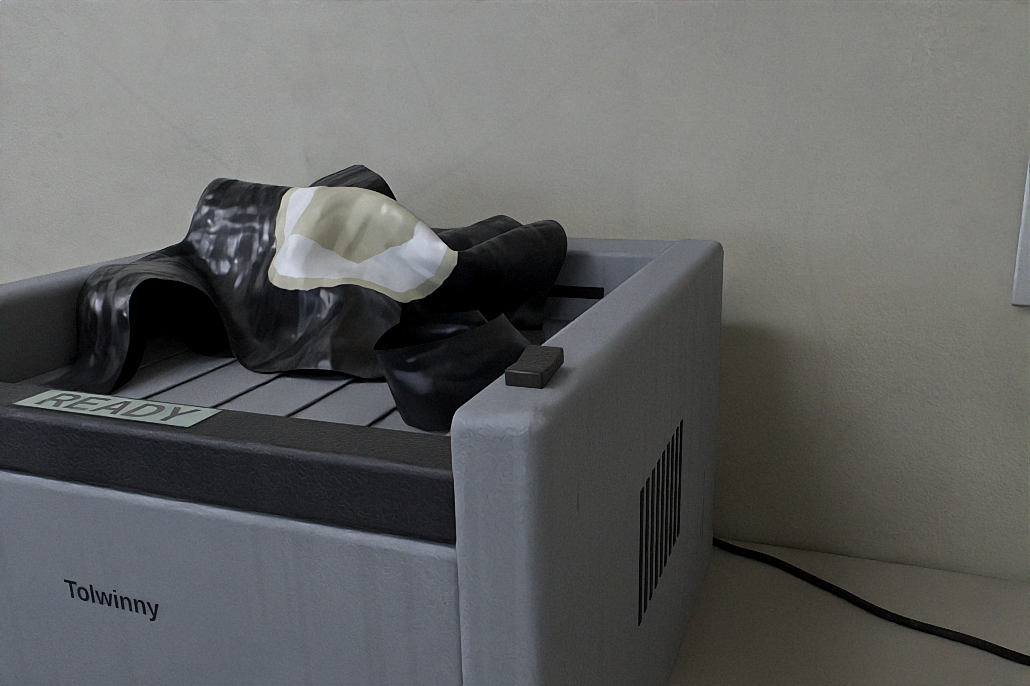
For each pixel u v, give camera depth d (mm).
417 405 398
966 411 635
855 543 689
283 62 762
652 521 437
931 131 598
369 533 311
